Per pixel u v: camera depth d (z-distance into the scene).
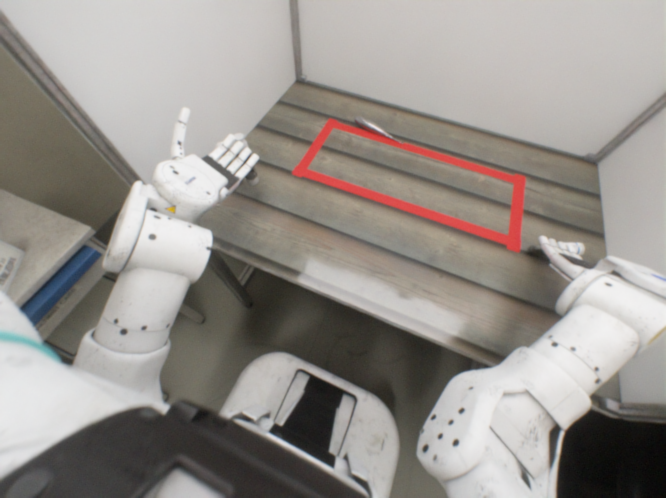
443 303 0.603
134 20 0.455
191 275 0.336
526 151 0.856
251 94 0.807
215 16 0.597
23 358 0.097
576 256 0.591
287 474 0.096
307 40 0.902
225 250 0.653
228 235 0.674
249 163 0.577
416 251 0.666
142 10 0.460
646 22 0.588
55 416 0.078
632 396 0.500
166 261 0.311
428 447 0.320
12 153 0.941
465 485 0.272
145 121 0.535
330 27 0.843
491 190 0.771
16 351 0.099
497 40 0.710
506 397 0.338
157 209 0.345
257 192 0.745
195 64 0.593
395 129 0.892
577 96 0.738
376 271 0.637
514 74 0.754
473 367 1.017
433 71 0.828
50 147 1.034
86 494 0.060
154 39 0.495
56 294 0.555
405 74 0.866
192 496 0.075
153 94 0.530
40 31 0.358
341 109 0.937
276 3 0.765
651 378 0.481
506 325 0.582
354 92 0.983
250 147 0.832
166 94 0.556
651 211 0.602
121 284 0.305
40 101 0.962
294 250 0.659
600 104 0.732
